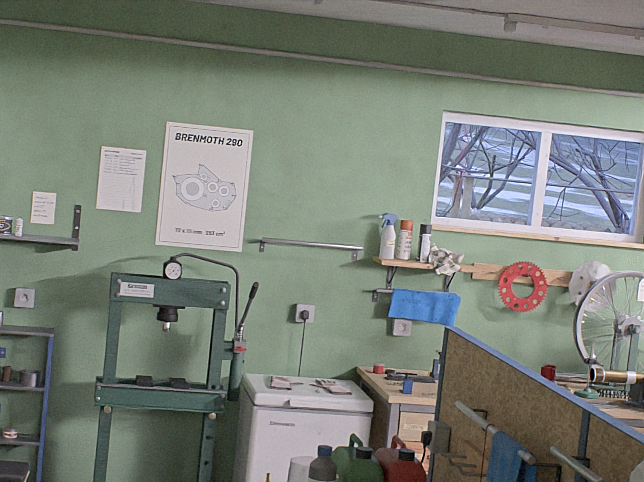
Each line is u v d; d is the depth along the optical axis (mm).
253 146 6324
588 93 6607
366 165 6435
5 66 6077
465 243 6567
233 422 6442
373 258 6464
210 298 6016
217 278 6356
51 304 6223
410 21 6083
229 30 6248
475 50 6478
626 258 6733
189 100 6246
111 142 6199
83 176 6191
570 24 5311
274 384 6053
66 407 6285
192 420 6403
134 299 5953
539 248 6641
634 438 2786
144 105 6210
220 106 6276
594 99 6616
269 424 5918
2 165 6118
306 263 6429
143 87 6200
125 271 6271
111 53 6158
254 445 5916
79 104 6154
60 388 6271
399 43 6404
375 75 6398
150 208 6263
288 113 6339
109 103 6179
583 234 6815
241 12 6249
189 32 6214
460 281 6583
